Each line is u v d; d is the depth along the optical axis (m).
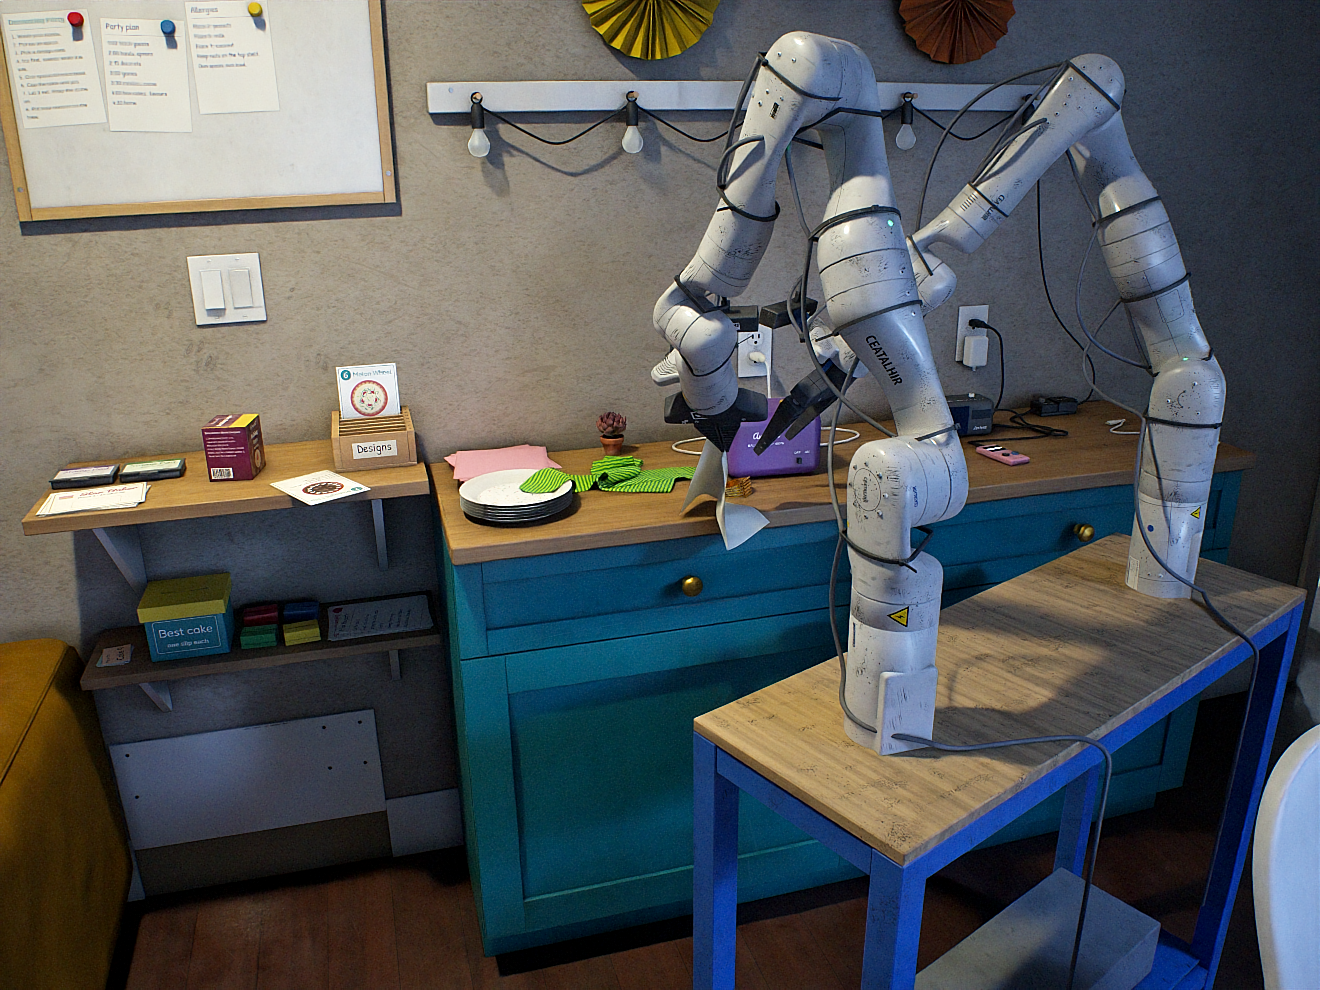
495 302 1.882
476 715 1.661
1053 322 2.226
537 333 1.922
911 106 1.934
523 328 1.912
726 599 1.722
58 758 1.585
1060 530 1.883
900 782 1.038
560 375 1.960
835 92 1.019
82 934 1.594
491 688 1.653
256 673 1.979
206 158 1.665
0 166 1.591
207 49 1.614
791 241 2.002
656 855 1.862
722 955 1.249
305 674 2.007
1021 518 1.849
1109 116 1.305
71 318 1.692
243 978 1.853
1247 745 1.528
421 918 2.004
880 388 2.159
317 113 1.691
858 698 1.090
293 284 1.775
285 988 1.831
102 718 1.921
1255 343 2.403
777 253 2.002
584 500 1.723
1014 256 2.149
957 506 1.025
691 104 1.850
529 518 1.608
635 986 1.836
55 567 1.811
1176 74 2.119
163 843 2.027
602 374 1.982
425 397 1.902
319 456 1.774
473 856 1.887
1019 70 2.020
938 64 1.970
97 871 1.717
